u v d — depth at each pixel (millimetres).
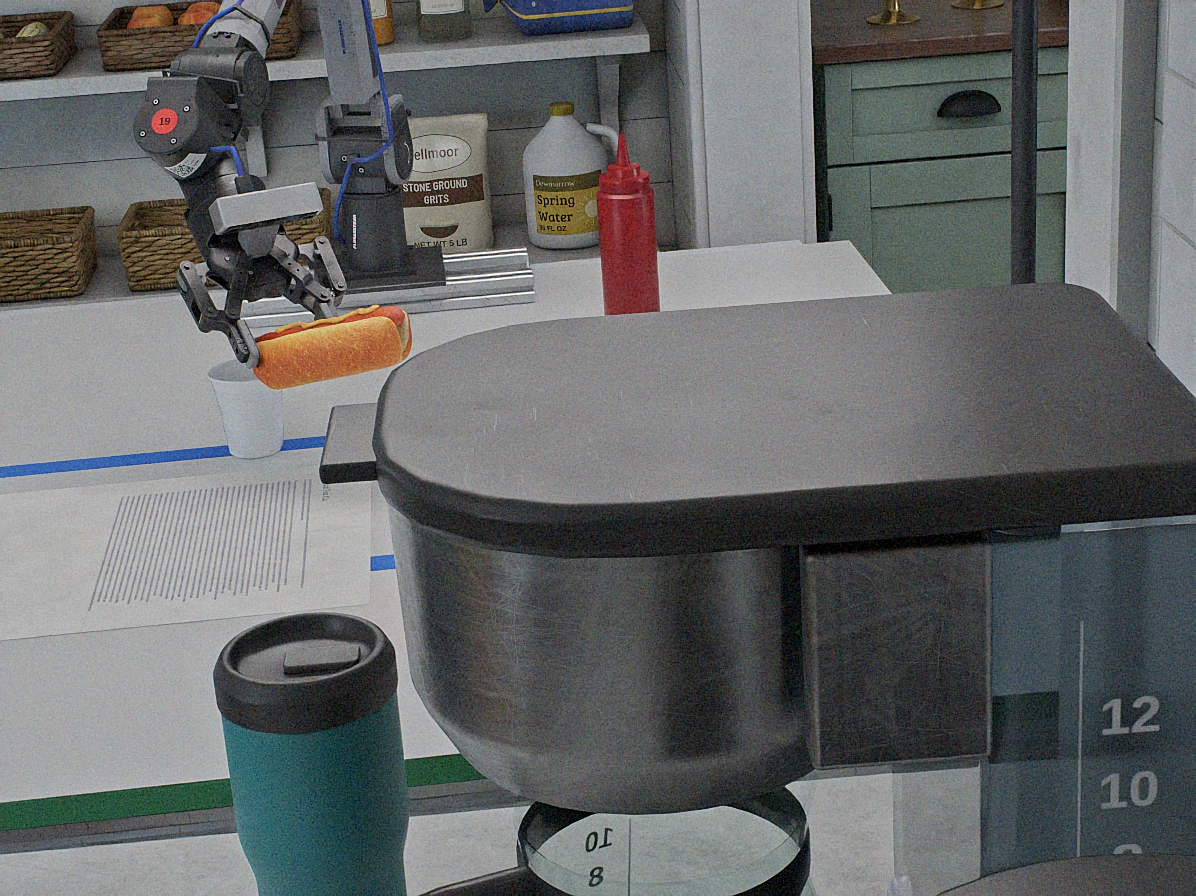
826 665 649
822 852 1106
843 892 1071
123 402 2052
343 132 2235
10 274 3687
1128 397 686
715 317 792
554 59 3888
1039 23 3467
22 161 3885
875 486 632
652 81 3912
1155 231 1112
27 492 1847
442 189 3759
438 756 1374
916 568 639
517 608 662
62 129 3870
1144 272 1128
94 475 1876
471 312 2249
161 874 1128
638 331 783
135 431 1974
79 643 1561
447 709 702
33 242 3665
